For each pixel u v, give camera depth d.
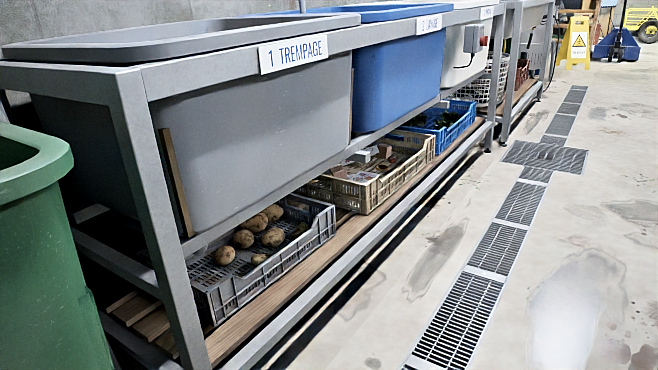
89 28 1.145
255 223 1.319
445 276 1.464
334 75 1.043
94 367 0.585
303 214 1.382
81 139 0.850
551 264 1.488
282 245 1.279
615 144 2.549
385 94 1.307
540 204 1.901
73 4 1.097
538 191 2.025
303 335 1.245
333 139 1.113
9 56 0.844
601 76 4.445
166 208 0.659
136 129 0.589
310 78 0.963
